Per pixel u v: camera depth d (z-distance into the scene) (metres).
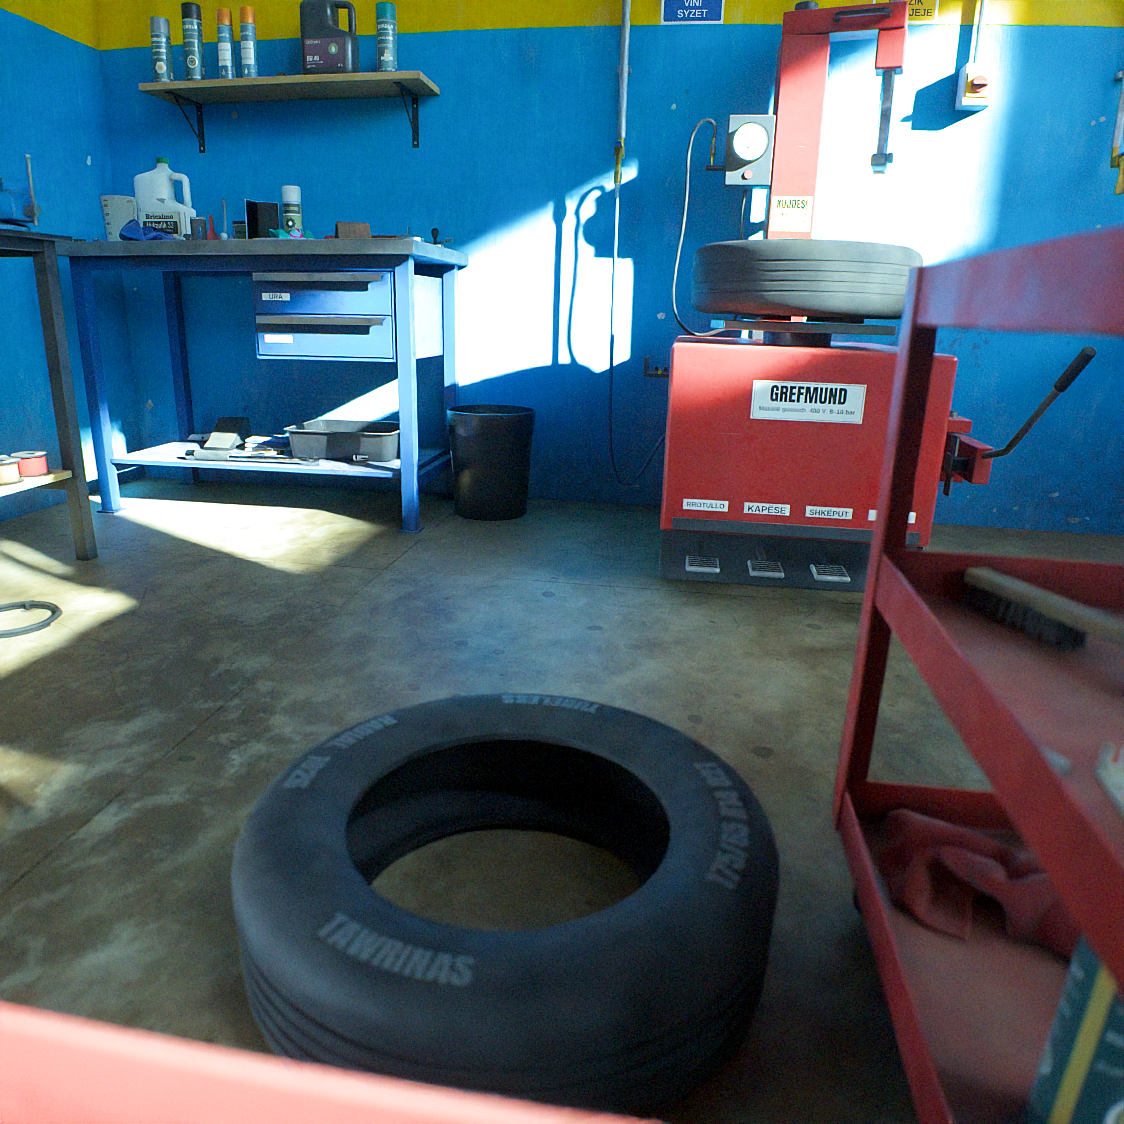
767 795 1.199
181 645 1.672
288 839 0.798
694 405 1.929
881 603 0.818
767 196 2.489
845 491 1.931
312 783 0.897
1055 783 0.426
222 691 1.478
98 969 0.842
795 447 1.920
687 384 1.917
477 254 2.827
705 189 2.650
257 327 2.451
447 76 2.670
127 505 2.824
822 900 0.980
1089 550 2.557
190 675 1.538
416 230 2.836
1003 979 0.711
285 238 2.381
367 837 1.060
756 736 1.369
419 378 2.991
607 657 1.671
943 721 1.431
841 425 1.888
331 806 0.870
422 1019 0.613
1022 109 2.433
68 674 1.524
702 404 1.925
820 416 1.889
